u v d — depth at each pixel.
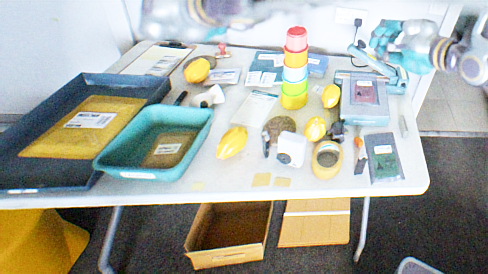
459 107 2.135
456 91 2.300
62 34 1.114
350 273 1.112
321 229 1.187
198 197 0.668
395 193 0.804
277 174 0.750
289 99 0.930
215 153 0.760
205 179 0.698
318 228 1.188
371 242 1.222
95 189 0.627
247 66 1.078
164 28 0.416
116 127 0.745
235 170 0.734
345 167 0.813
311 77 1.109
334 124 0.880
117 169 0.607
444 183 1.551
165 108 0.766
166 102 0.860
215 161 0.742
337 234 1.185
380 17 1.227
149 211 1.133
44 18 1.069
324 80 1.111
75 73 1.217
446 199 1.473
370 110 0.958
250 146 0.801
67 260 0.922
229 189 0.691
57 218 0.894
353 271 1.120
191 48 1.088
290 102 0.937
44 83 1.221
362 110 0.949
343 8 1.157
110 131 0.731
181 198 0.660
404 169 0.852
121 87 0.861
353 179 0.788
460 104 2.168
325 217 1.230
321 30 1.218
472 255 1.271
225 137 0.747
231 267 1.045
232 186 0.699
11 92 1.220
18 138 0.667
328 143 0.821
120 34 1.068
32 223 0.773
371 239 1.232
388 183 0.802
